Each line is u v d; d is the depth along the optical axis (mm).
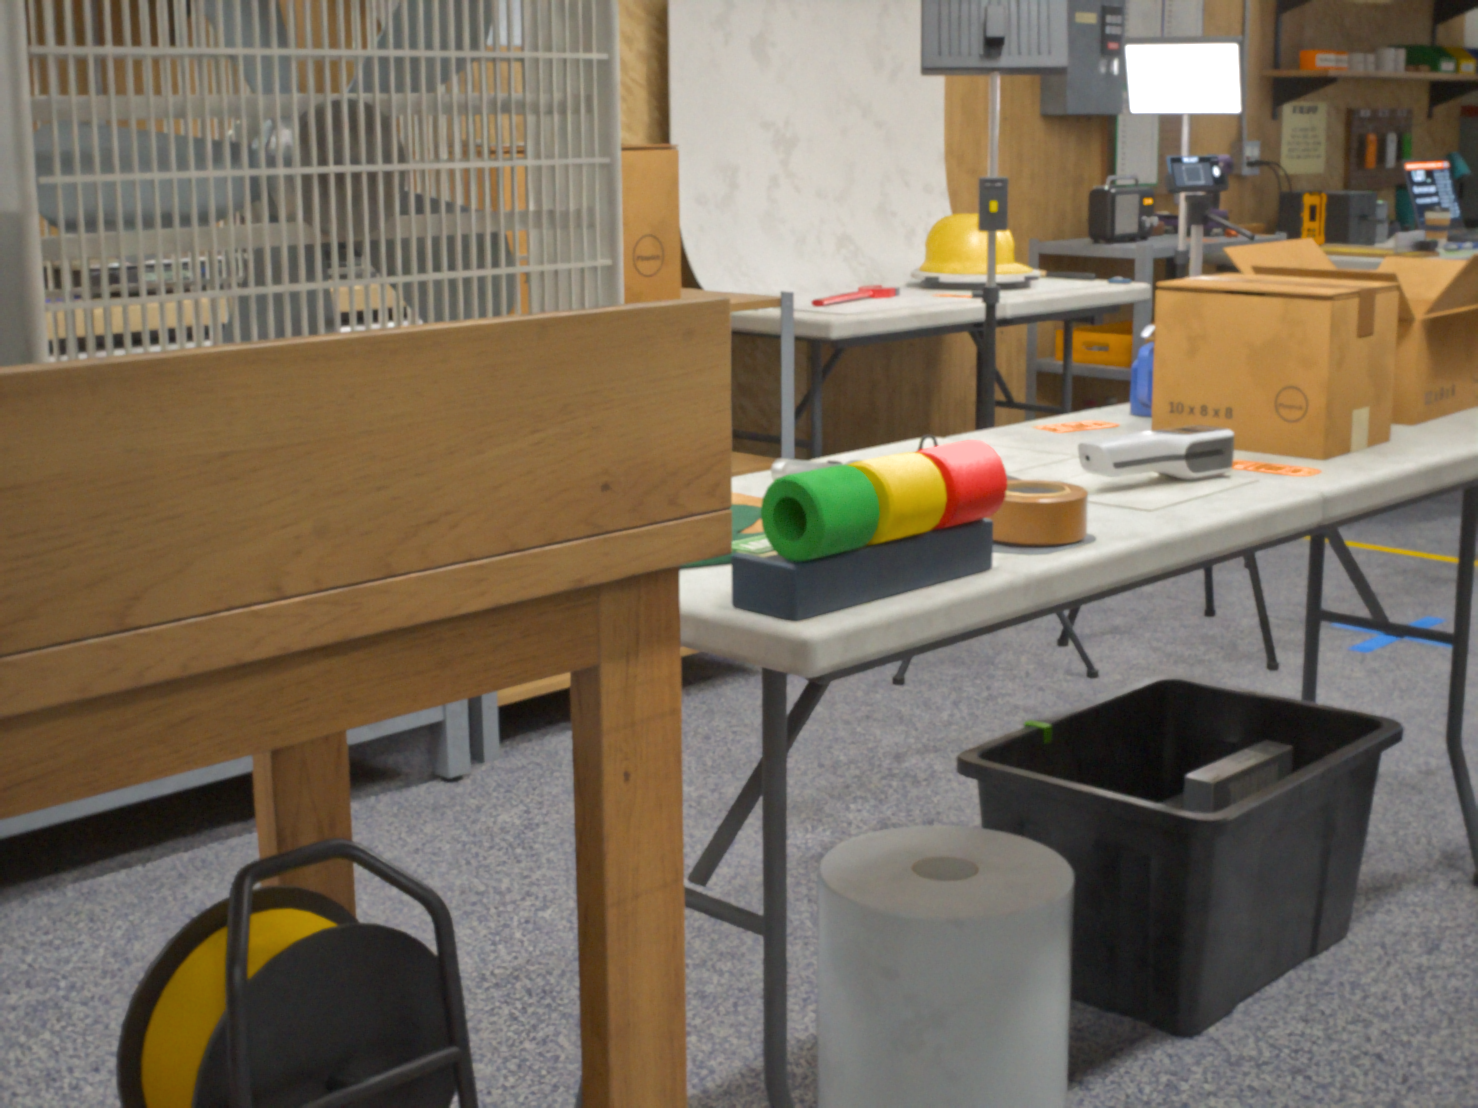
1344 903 2863
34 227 1274
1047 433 2746
